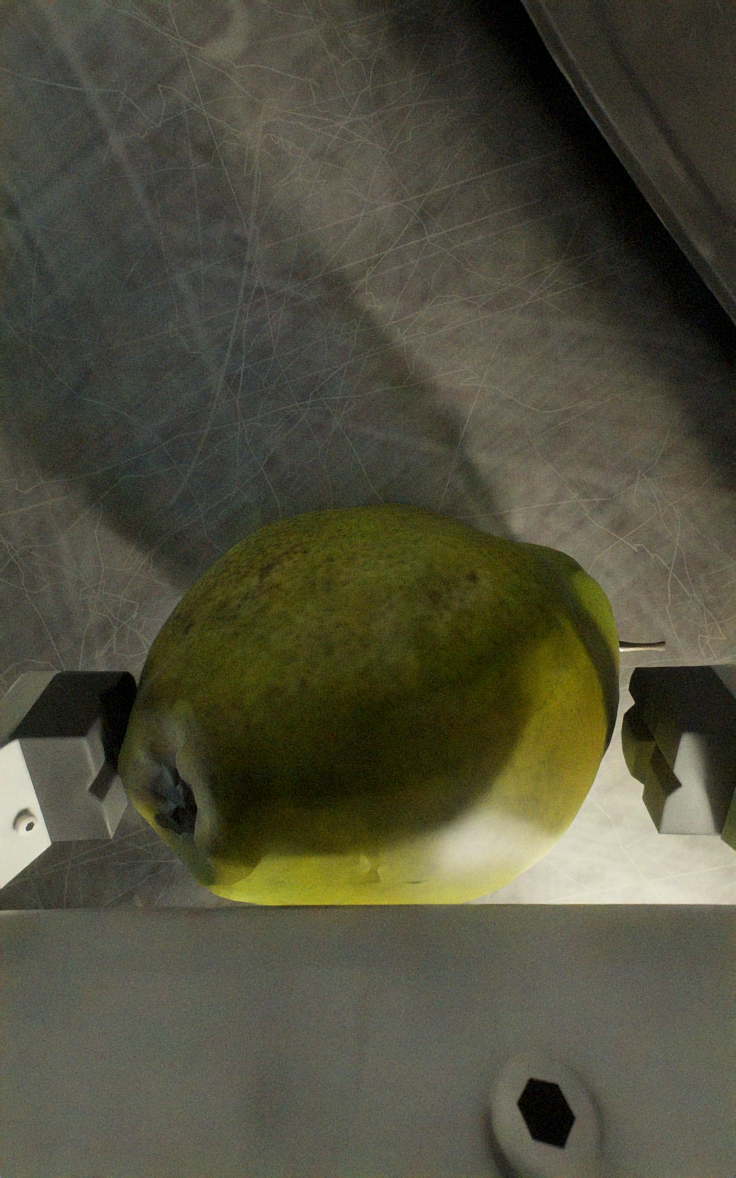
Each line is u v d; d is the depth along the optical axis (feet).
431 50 0.453
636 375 0.478
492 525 0.483
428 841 0.253
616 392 0.479
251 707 0.254
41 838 0.301
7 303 0.454
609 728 0.320
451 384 0.473
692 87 0.452
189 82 0.448
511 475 0.480
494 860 0.269
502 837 0.266
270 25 0.447
